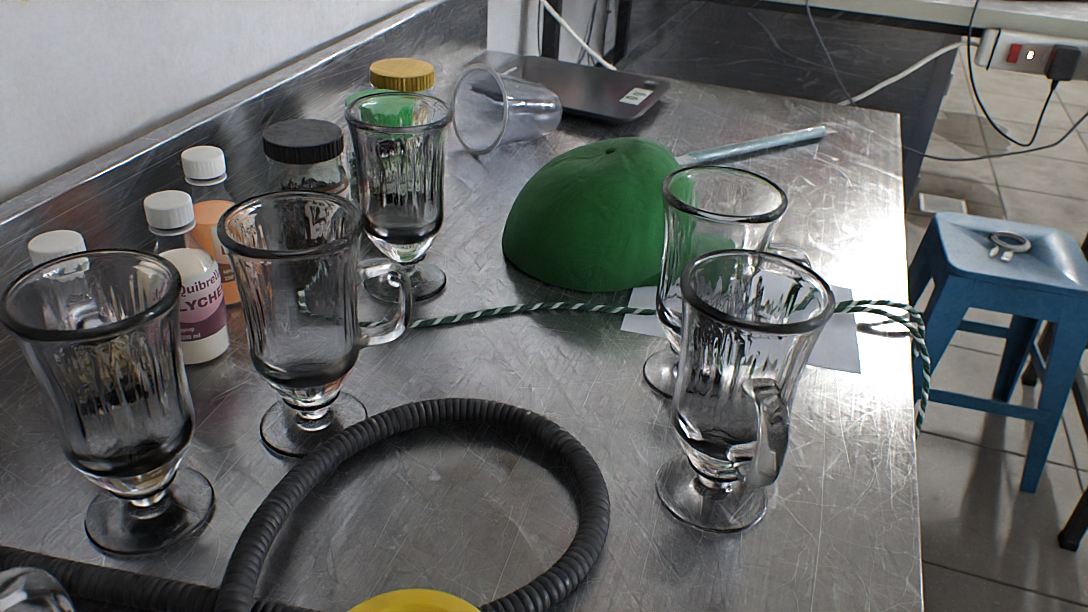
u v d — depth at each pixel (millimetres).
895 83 2049
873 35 2012
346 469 510
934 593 1527
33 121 591
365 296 672
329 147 673
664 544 474
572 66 1148
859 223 831
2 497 477
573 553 443
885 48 2017
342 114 905
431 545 465
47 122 602
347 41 905
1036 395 2044
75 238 491
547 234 690
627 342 638
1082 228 2845
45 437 519
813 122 1067
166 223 533
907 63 2018
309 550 457
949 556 1602
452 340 628
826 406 587
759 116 1075
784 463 536
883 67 2040
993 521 1685
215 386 569
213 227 611
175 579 437
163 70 698
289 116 813
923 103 2050
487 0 1216
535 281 706
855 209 858
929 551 1610
